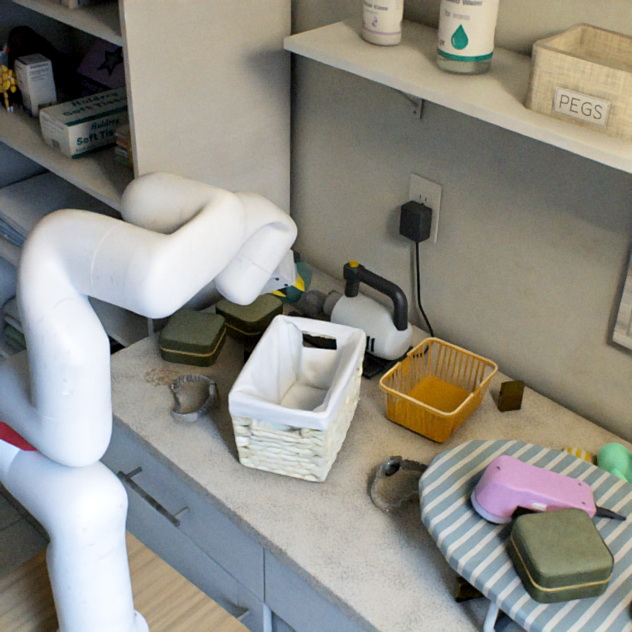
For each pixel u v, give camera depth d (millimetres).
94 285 966
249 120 1777
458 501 1275
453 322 1761
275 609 1445
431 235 1710
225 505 1421
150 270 934
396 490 1448
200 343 1672
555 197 1491
